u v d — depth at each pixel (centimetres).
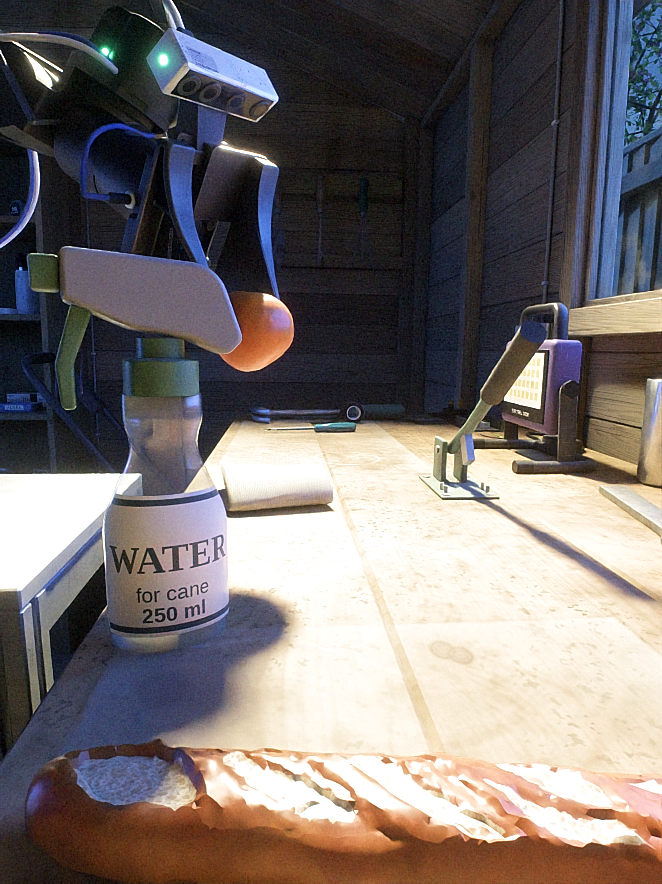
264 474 51.4
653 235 192.1
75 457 186.2
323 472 52.7
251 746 20.4
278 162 196.5
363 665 25.9
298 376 209.9
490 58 136.1
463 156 160.1
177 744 20.4
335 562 38.5
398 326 208.9
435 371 190.7
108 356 203.1
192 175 37.2
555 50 104.5
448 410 119.2
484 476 65.8
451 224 172.1
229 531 44.7
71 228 180.9
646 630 29.4
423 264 197.9
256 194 39.4
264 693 23.6
